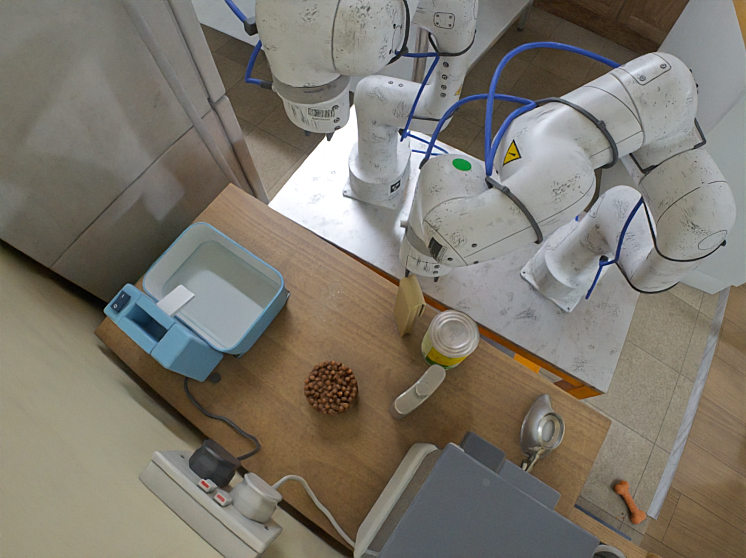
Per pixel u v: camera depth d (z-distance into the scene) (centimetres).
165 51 79.6
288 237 76.4
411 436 62.1
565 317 77.1
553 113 34.9
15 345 41.9
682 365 140.0
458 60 52.1
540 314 77.4
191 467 39.2
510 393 64.6
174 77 76.9
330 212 86.8
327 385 62.0
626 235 54.2
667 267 42.5
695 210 34.4
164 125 90.7
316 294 71.5
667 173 36.2
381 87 63.5
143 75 78.5
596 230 60.3
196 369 60.3
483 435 62.0
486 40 178.6
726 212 33.4
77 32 61.8
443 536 31.7
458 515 32.3
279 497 40.7
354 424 62.9
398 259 82.3
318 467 60.3
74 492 26.7
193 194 112.7
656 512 119.5
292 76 34.1
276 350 67.7
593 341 75.0
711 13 104.6
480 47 176.4
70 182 77.1
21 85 58.5
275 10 28.9
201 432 69.2
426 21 48.0
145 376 65.8
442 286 79.8
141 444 44.9
